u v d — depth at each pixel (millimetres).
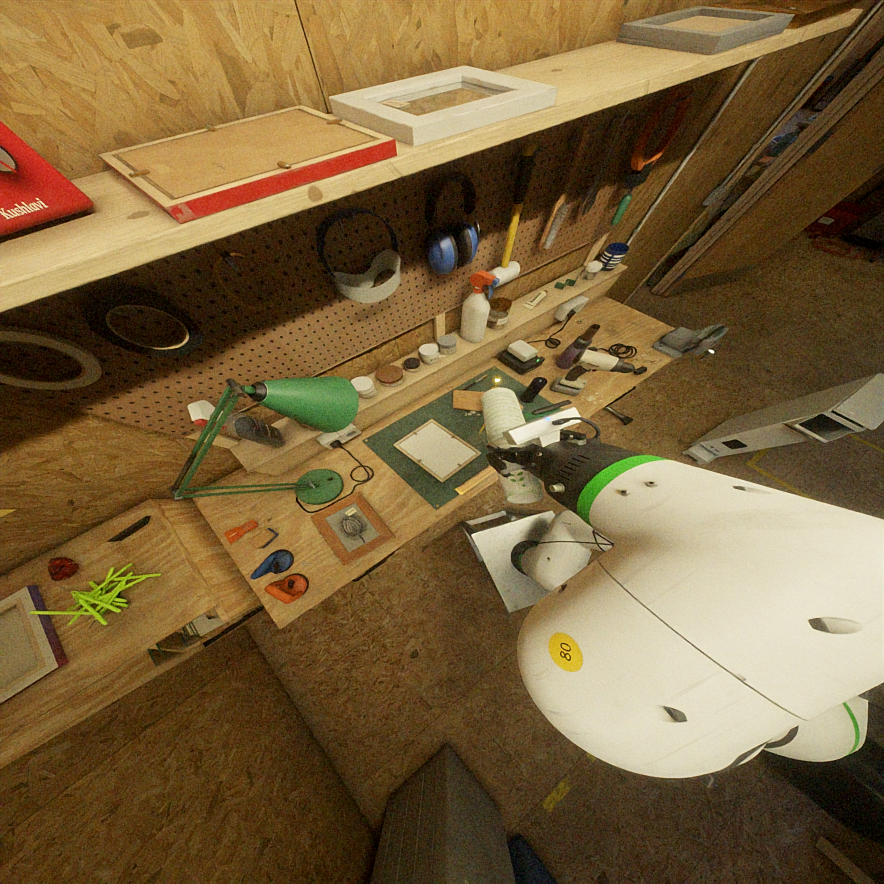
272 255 428
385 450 929
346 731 1256
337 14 290
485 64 395
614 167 703
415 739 1238
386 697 1305
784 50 724
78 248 224
